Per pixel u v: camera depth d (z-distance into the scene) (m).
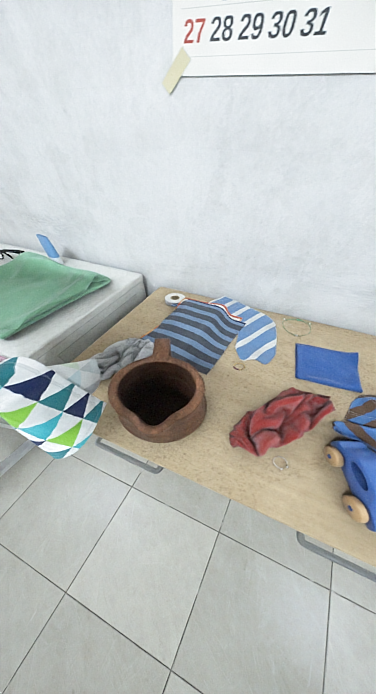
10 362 0.190
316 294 0.501
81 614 0.710
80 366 0.279
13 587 0.750
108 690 0.616
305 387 0.421
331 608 0.718
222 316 0.527
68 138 0.420
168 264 0.599
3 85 0.387
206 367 0.451
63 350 0.516
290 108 0.283
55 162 0.472
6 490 0.944
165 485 0.957
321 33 0.231
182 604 0.724
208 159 0.363
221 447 0.345
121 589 0.747
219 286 0.596
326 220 0.372
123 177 0.443
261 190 0.372
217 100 0.302
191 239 0.505
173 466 0.326
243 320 0.551
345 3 0.213
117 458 1.032
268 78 0.270
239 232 0.448
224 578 0.765
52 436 0.251
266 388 0.419
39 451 1.054
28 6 0.296
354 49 0.232
